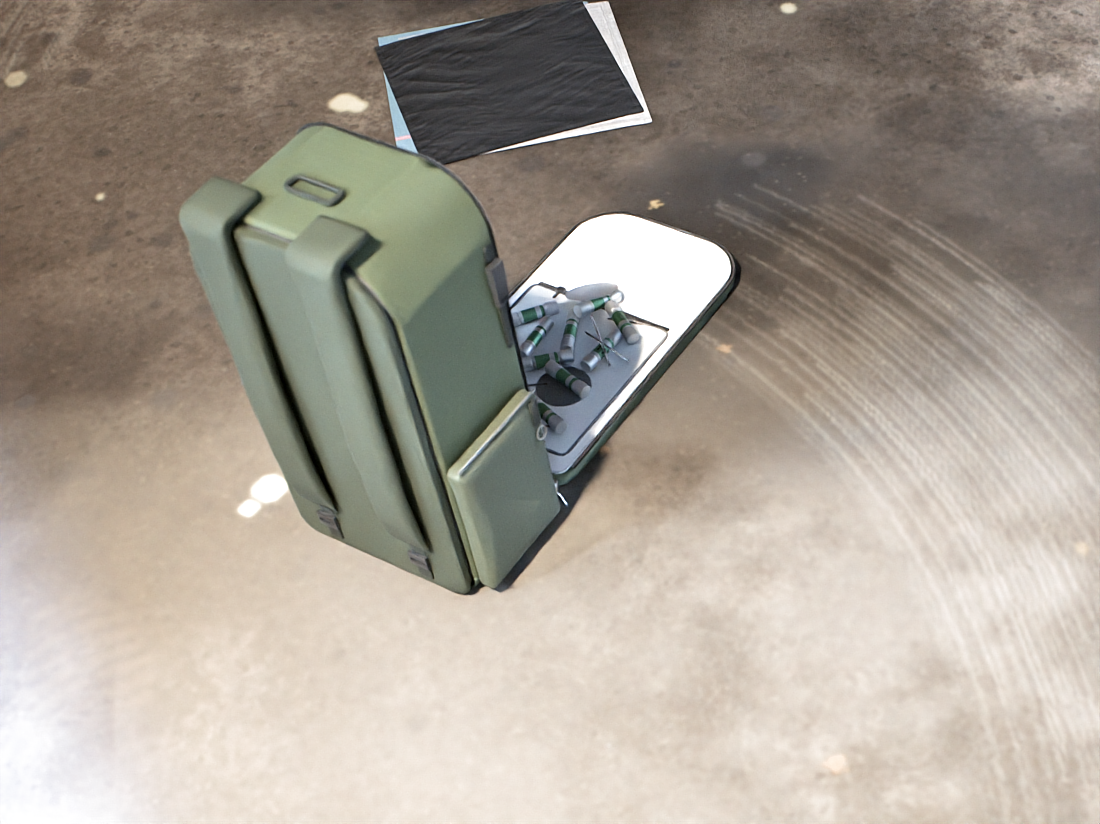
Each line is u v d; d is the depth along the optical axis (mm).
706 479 1413
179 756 1262
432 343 1131
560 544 1375
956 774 1242
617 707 1281
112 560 1375
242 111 1726
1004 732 1262
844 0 1818
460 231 1116
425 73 1750
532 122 1695
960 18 1795
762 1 1820
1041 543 1367
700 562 1361
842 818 1222
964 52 1759
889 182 1634
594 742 1263
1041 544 1366
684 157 1662
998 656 1302
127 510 1407
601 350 1464
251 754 1262
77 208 1642
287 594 1350
